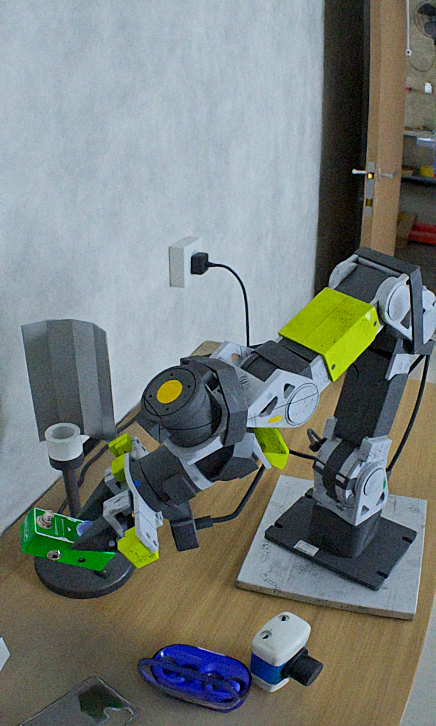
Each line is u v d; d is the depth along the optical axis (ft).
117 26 2.690
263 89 4.750
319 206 7.283
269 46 4.694
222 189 4.352
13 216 2.367
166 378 1.642
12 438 2.638
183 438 1.613
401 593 2.225
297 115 5.776
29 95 2.264
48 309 2.727
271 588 2.304
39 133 2.390
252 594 2.340
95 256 3.004
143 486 1.740
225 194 4.423
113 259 3.169
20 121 2.259
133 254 3.354
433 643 4.586
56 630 2.136
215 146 4.088
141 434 3.427
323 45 6.298
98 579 2.337
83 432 2.422
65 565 2.393
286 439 3.375
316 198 7.071
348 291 1.951
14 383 2.590
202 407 1.581
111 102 2.823
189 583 2.401
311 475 3.070
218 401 1.707
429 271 14.015
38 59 2.246
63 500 2.883
